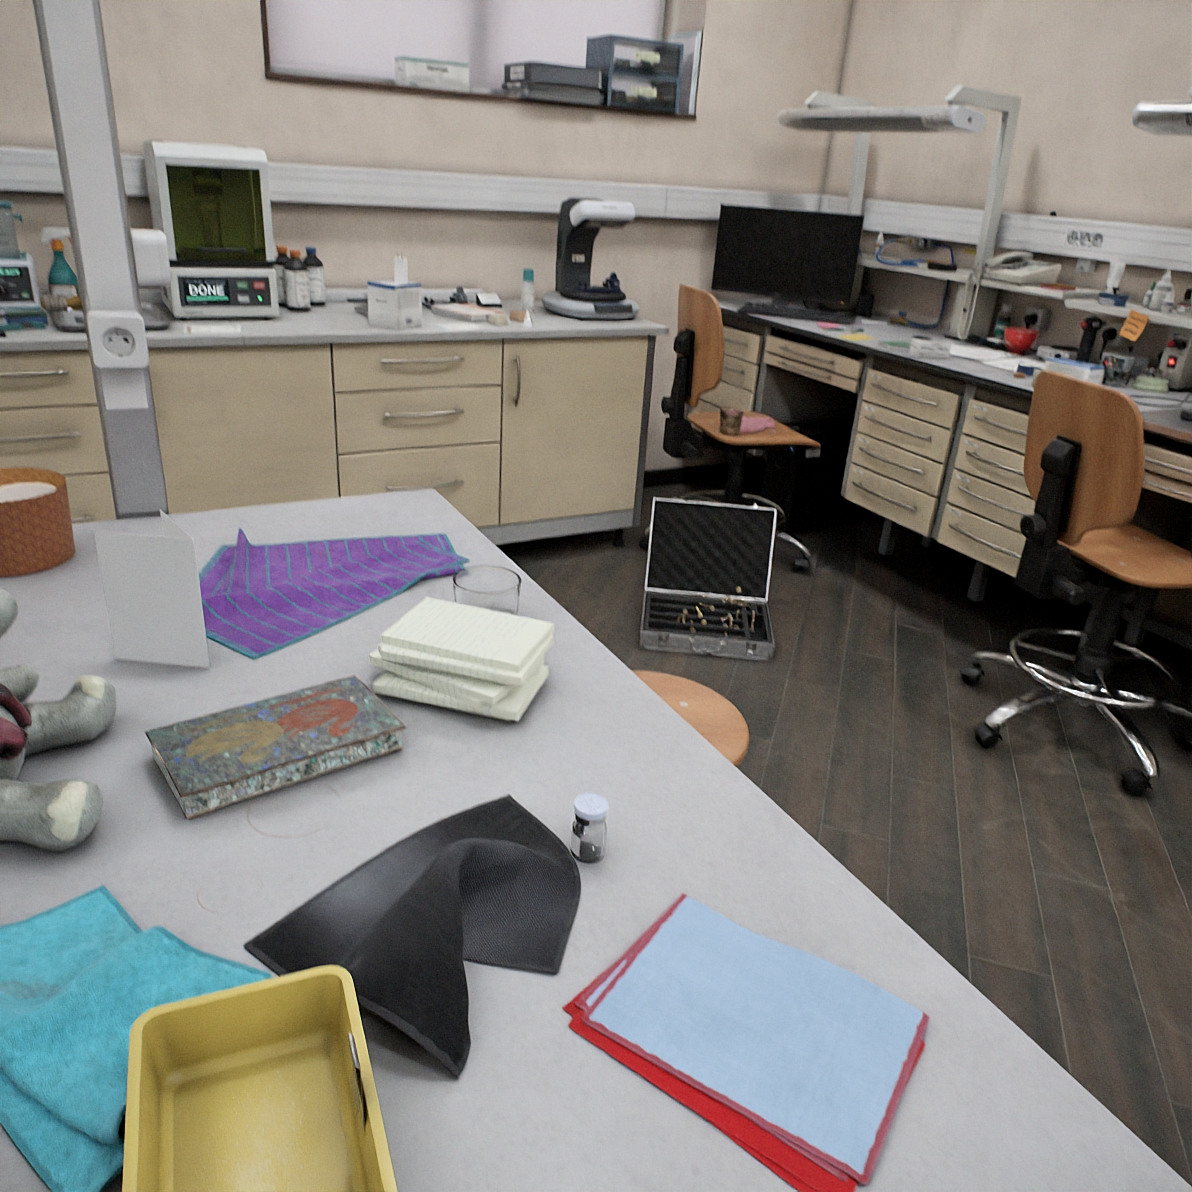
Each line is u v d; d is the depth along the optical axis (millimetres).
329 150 3116
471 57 3423
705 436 3397
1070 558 2262
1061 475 2163
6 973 617
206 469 2724
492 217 3458
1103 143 2980
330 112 3072
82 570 1213
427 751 897
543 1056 600
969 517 2894
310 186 3078
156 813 790
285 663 1031
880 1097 584
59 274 2802
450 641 966
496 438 3120
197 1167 518
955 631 3082
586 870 760
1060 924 1876
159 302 3015
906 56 3597
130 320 1255
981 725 2453
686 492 4225
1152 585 2165
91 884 711
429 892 655
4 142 2712
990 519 3088
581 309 3228
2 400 2418
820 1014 638
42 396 2457
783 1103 576
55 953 646
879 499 3216
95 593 1156
